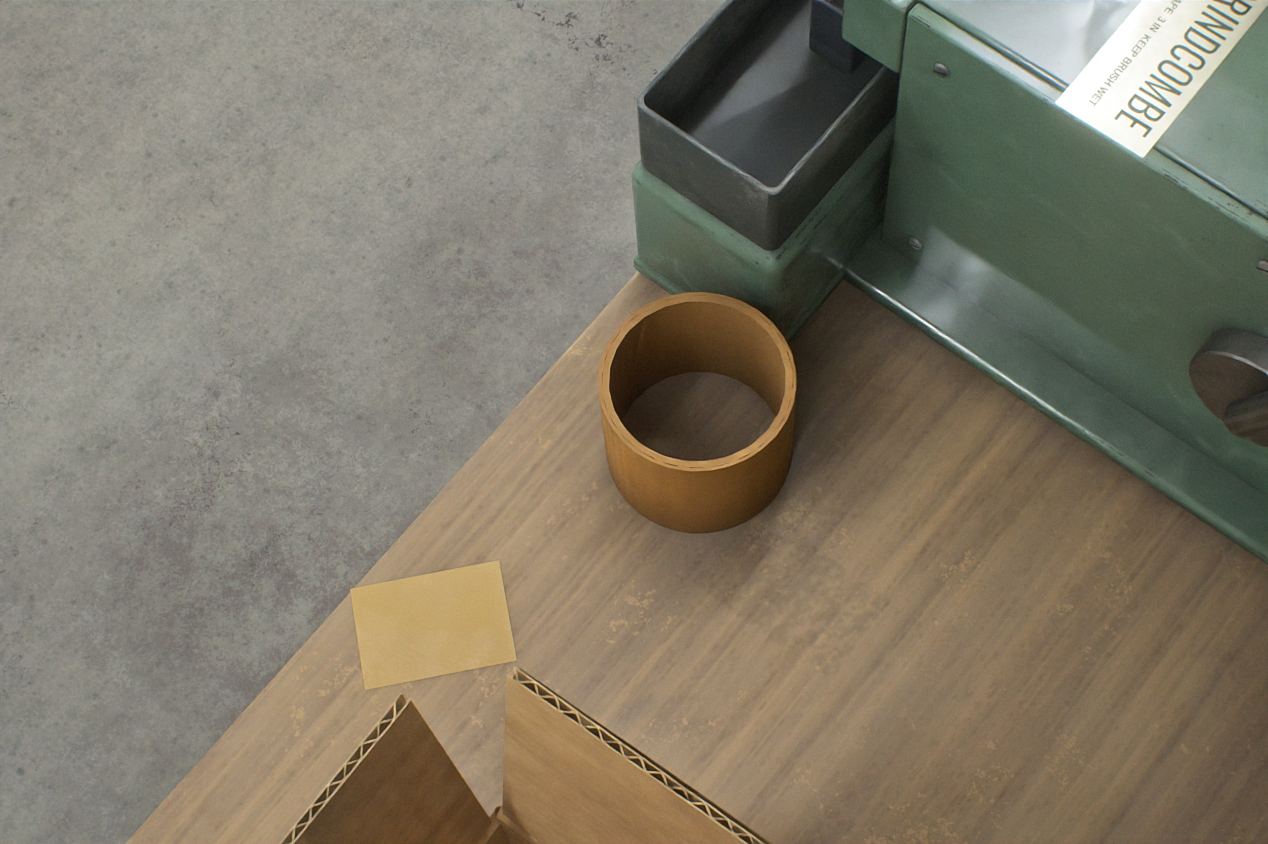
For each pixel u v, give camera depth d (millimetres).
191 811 989
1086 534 1027
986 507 1035
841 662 1007
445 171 2112
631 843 718
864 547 1029
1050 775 982
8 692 1918
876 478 1042
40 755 1894
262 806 989
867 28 935
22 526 1980
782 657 1009
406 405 2015
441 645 1016
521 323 2044
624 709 1001
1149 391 1012
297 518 1974
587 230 2081
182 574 1956
